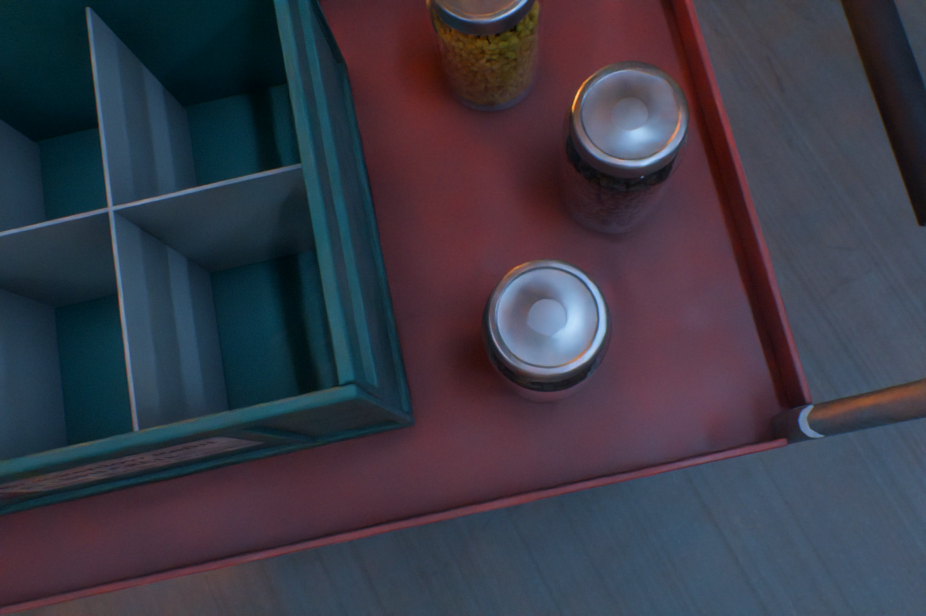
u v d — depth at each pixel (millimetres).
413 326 616
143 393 469
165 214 503
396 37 668
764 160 1452
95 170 654
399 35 668
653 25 653
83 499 607
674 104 506
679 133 501
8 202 599
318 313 615
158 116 591
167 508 601
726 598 1305
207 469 591
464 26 534
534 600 1326
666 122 504
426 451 596
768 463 1344
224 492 600
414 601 1339
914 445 1333
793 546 1314
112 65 528
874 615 1284
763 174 1447
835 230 1417
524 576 1335
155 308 512
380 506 590
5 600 595
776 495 1332
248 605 1357
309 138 426
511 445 592
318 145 441
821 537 1314
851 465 1334
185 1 533
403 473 594
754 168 1450
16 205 609
